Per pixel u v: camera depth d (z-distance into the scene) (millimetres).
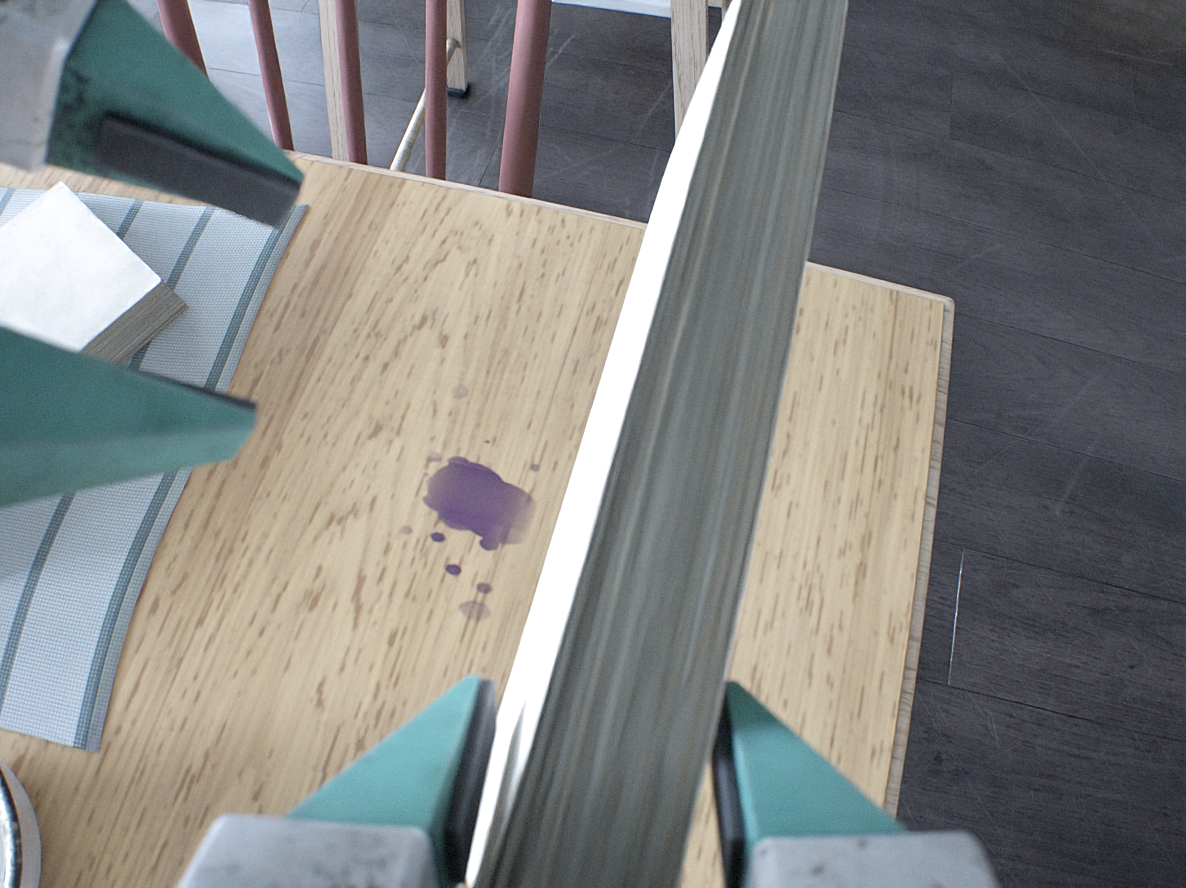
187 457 93
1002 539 1069
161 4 579
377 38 1479
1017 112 1411
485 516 309
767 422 116
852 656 287
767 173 135
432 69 560
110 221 370
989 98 1424
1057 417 1147
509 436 324
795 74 146
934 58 1467
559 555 137
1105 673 992
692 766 96
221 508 310
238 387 333
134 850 258
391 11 1512
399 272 357
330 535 306
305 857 73
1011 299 1234
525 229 367
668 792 95
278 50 1469
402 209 372
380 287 353
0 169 388
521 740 101
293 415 327
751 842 83
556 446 322
